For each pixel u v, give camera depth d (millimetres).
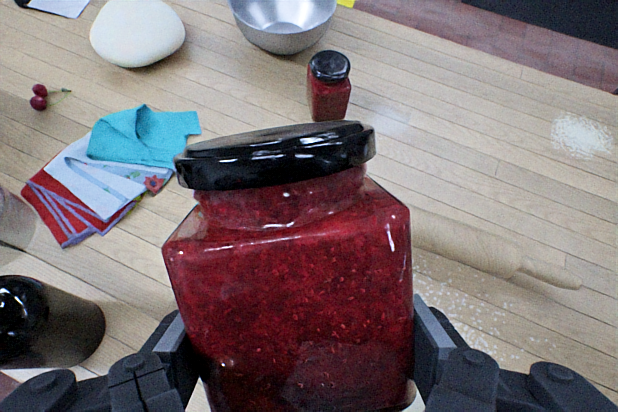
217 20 712
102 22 604
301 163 84
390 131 609
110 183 508
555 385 81
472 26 2145
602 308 491
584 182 583
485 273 505
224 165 84
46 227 501
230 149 87
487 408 68
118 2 621
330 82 530
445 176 574
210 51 672
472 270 506
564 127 632
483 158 594
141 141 552
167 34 614
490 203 556
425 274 500
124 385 81
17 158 548
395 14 2158
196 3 731
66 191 511
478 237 468
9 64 630
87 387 87
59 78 623
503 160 595
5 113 583
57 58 643
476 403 69
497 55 2040
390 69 676
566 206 561
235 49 678
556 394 78
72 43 662
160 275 479
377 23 733
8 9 691
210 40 685
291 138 87
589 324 480
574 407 75
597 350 467
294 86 643
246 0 674
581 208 561
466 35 2104
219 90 630
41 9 685
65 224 495
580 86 681
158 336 109
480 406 68
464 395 72
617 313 489
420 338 108
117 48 592
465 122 627
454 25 2139
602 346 469
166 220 515
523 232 537
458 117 631
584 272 513
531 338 468
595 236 540
